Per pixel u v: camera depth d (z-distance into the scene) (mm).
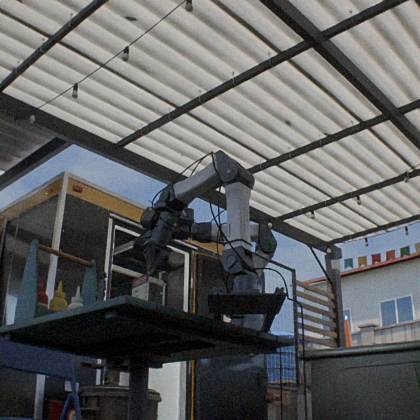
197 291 4611
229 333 1503
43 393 3289
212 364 4437
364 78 3639
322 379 2439
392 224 6476
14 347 1986
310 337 5957
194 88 3988
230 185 1523
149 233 1992
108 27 3291
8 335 1590
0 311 3996
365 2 3119
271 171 5218
